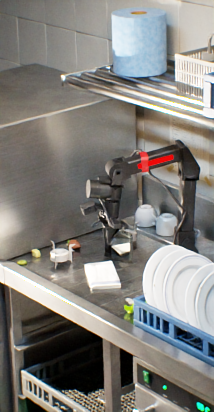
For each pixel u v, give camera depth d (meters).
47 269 4.004
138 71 3.870
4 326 4.153
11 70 4.618
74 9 4.509
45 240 4.170
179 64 3.602
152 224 4.295
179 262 3.476
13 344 4.136
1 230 4.029
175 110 3.504
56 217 4.174
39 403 4.128
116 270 3.978
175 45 4.092
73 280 3.912
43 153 4.058
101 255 4.104
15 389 4.209
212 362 3.308
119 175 3.778
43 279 3.884
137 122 4.373
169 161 3.810
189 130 4.146
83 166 4.192
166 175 4.316
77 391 4.195
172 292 3.458
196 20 3.974
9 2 4.851
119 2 4.279
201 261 3.528
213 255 4.029
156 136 4.305
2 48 4.982
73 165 4.161
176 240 3.938
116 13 3.889
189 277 3.506
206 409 3.317
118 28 3.853
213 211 4.106
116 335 3.550
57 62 4.686
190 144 4.161
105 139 4.226
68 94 4.256
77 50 4.559
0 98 4.233
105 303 3.736
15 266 3.992
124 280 3.899
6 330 4.164
